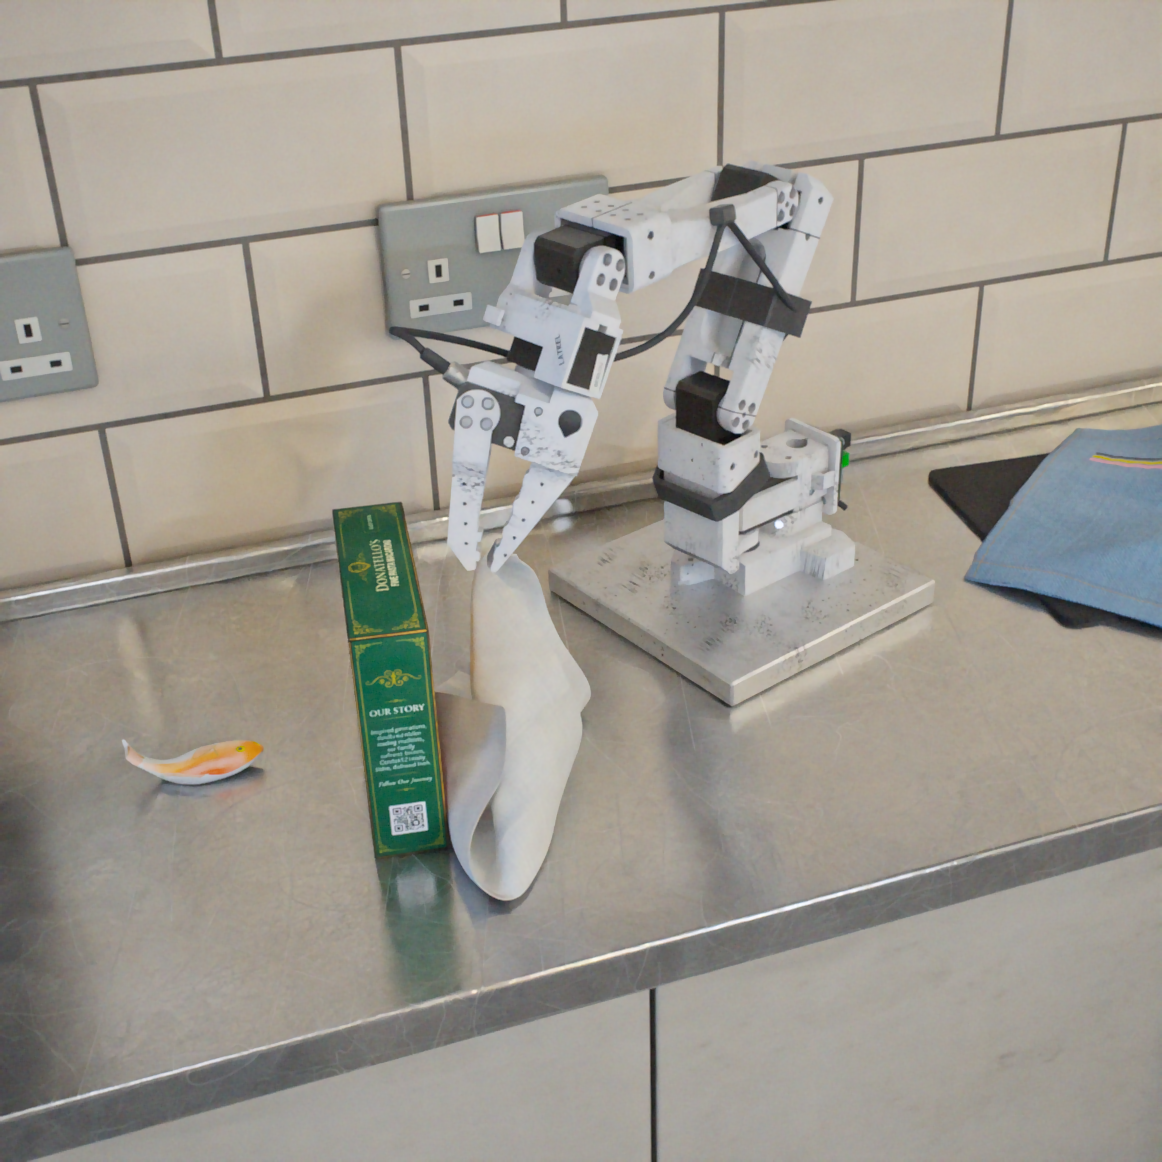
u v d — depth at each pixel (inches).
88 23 34.14
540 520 43.14
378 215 37.99
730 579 38.44
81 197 35.80
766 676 35.81
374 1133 30.43
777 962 31.85
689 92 39.30
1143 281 46.66
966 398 46.70
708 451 35.52
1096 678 36.08
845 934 30.96
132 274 37.02
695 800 32.79
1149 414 47.62
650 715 35.37
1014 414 46.63
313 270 38.36
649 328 42.15
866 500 43.56
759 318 34.63
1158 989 36.53
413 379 40.67
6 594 39.25
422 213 38.17
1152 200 45.38
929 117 41.81
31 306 36.22
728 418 35.02
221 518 40.67
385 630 29.11
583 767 33.84
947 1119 36.27
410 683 29.59
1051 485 43.37
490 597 31.98
